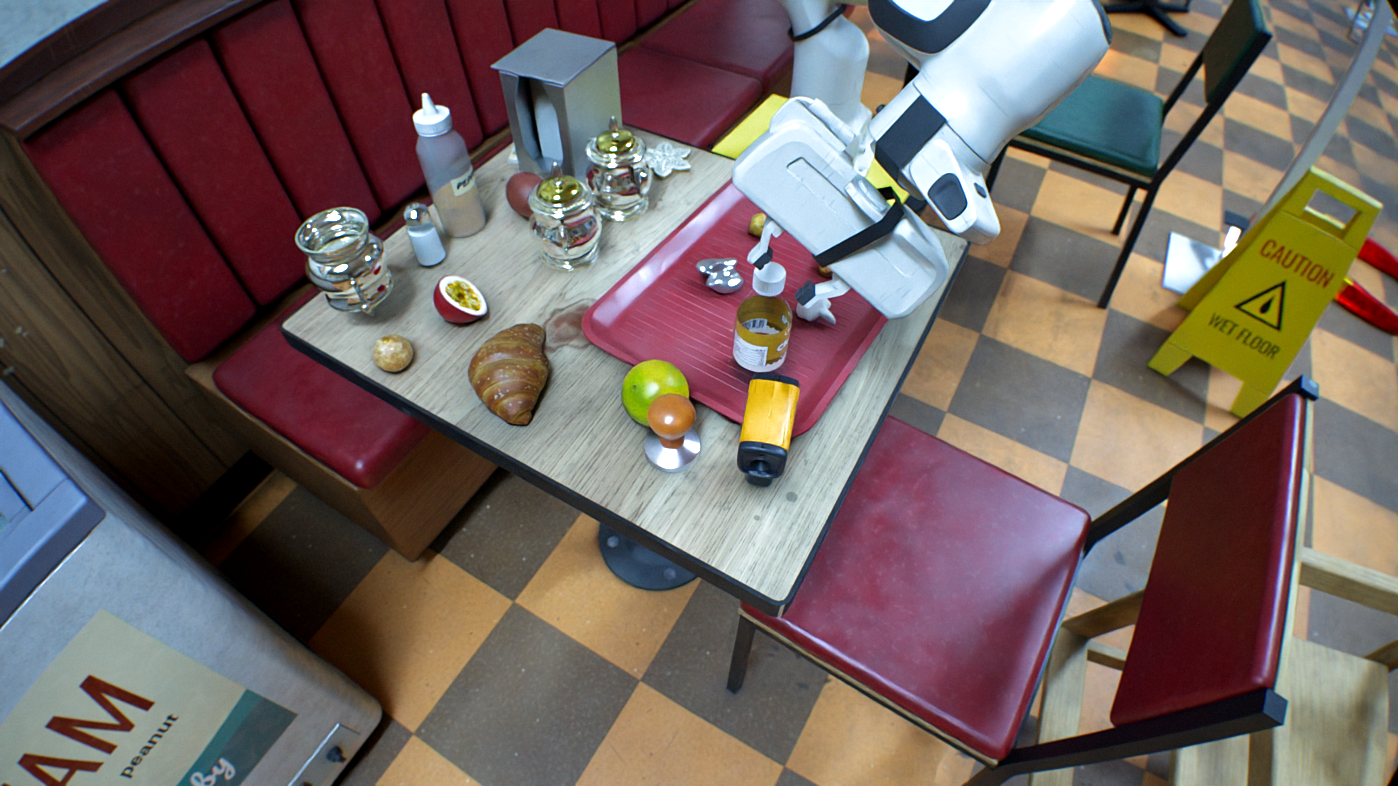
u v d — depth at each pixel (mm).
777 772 1185
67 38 841
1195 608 613
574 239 838
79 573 567
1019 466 1573
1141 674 634
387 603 1372
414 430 1108
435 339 812
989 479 1018
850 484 692
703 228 927
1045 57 434
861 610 896
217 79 995
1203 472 746
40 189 902
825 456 711
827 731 1227
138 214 968
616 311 831
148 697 688
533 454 713
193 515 1401
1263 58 2993
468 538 1463
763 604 625
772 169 536
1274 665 487
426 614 1360
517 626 1347
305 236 733
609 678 1286
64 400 1063
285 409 1106
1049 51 431
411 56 1298
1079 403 1685
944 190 485
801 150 524
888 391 764
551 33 940
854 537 961
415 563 1427
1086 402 1687
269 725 898
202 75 972
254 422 1183
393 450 1082
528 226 940
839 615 892
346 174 1277
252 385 1137
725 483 691
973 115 468
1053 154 1656
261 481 1542
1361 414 1660
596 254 894
